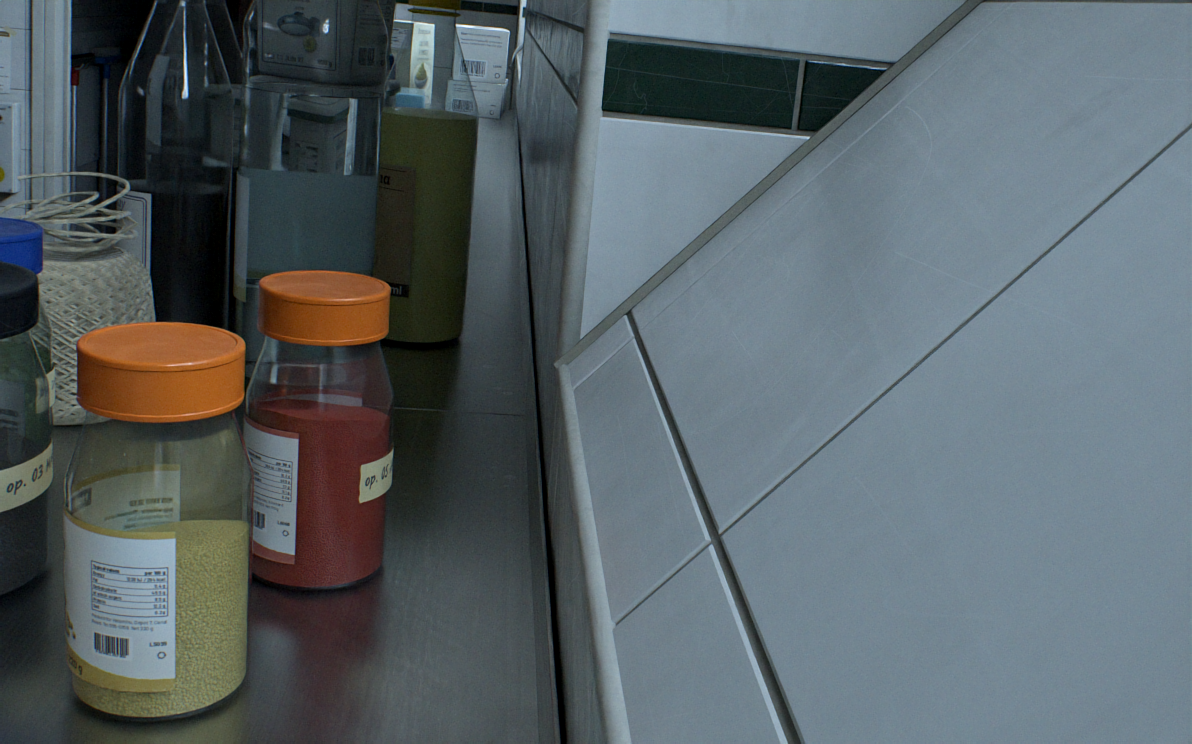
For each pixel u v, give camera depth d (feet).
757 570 0.938
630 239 1.766
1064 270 0.966
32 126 13.720
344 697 1.504
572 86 2.001
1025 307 0.964
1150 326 0.822
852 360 1.113
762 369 1.246
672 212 1.766
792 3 1.723
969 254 1.114
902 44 1.757
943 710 0.674
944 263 1.137
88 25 17.984
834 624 0.811
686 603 0.974
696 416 1.273
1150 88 1.117
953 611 0.735
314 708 1.473
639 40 1.708
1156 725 0.565
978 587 0.736
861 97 1.757
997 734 0.631
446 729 1.463
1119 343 0.833
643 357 1.567
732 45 1.727
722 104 1.742
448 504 2.117
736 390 1.251
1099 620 0.644
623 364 1.594
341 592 1.766
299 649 1.601
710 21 1.712
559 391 1.684
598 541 1.197
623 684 0.943
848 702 0.737
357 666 1.577
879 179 1.452
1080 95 1.221
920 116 1.529
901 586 0.792
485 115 9.089
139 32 20.558
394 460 2.288
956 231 1.174
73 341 2.205
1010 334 0.948
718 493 1.092
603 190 1.745
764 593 0.904
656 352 1.534
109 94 19.079
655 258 1.778
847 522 0.900
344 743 1.411
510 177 6.139
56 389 2.217
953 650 0.707
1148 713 0.573
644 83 1.720
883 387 1.029
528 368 2.604
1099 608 0.651
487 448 2.403
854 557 0.857
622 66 1.710
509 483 2.240
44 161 13.843
